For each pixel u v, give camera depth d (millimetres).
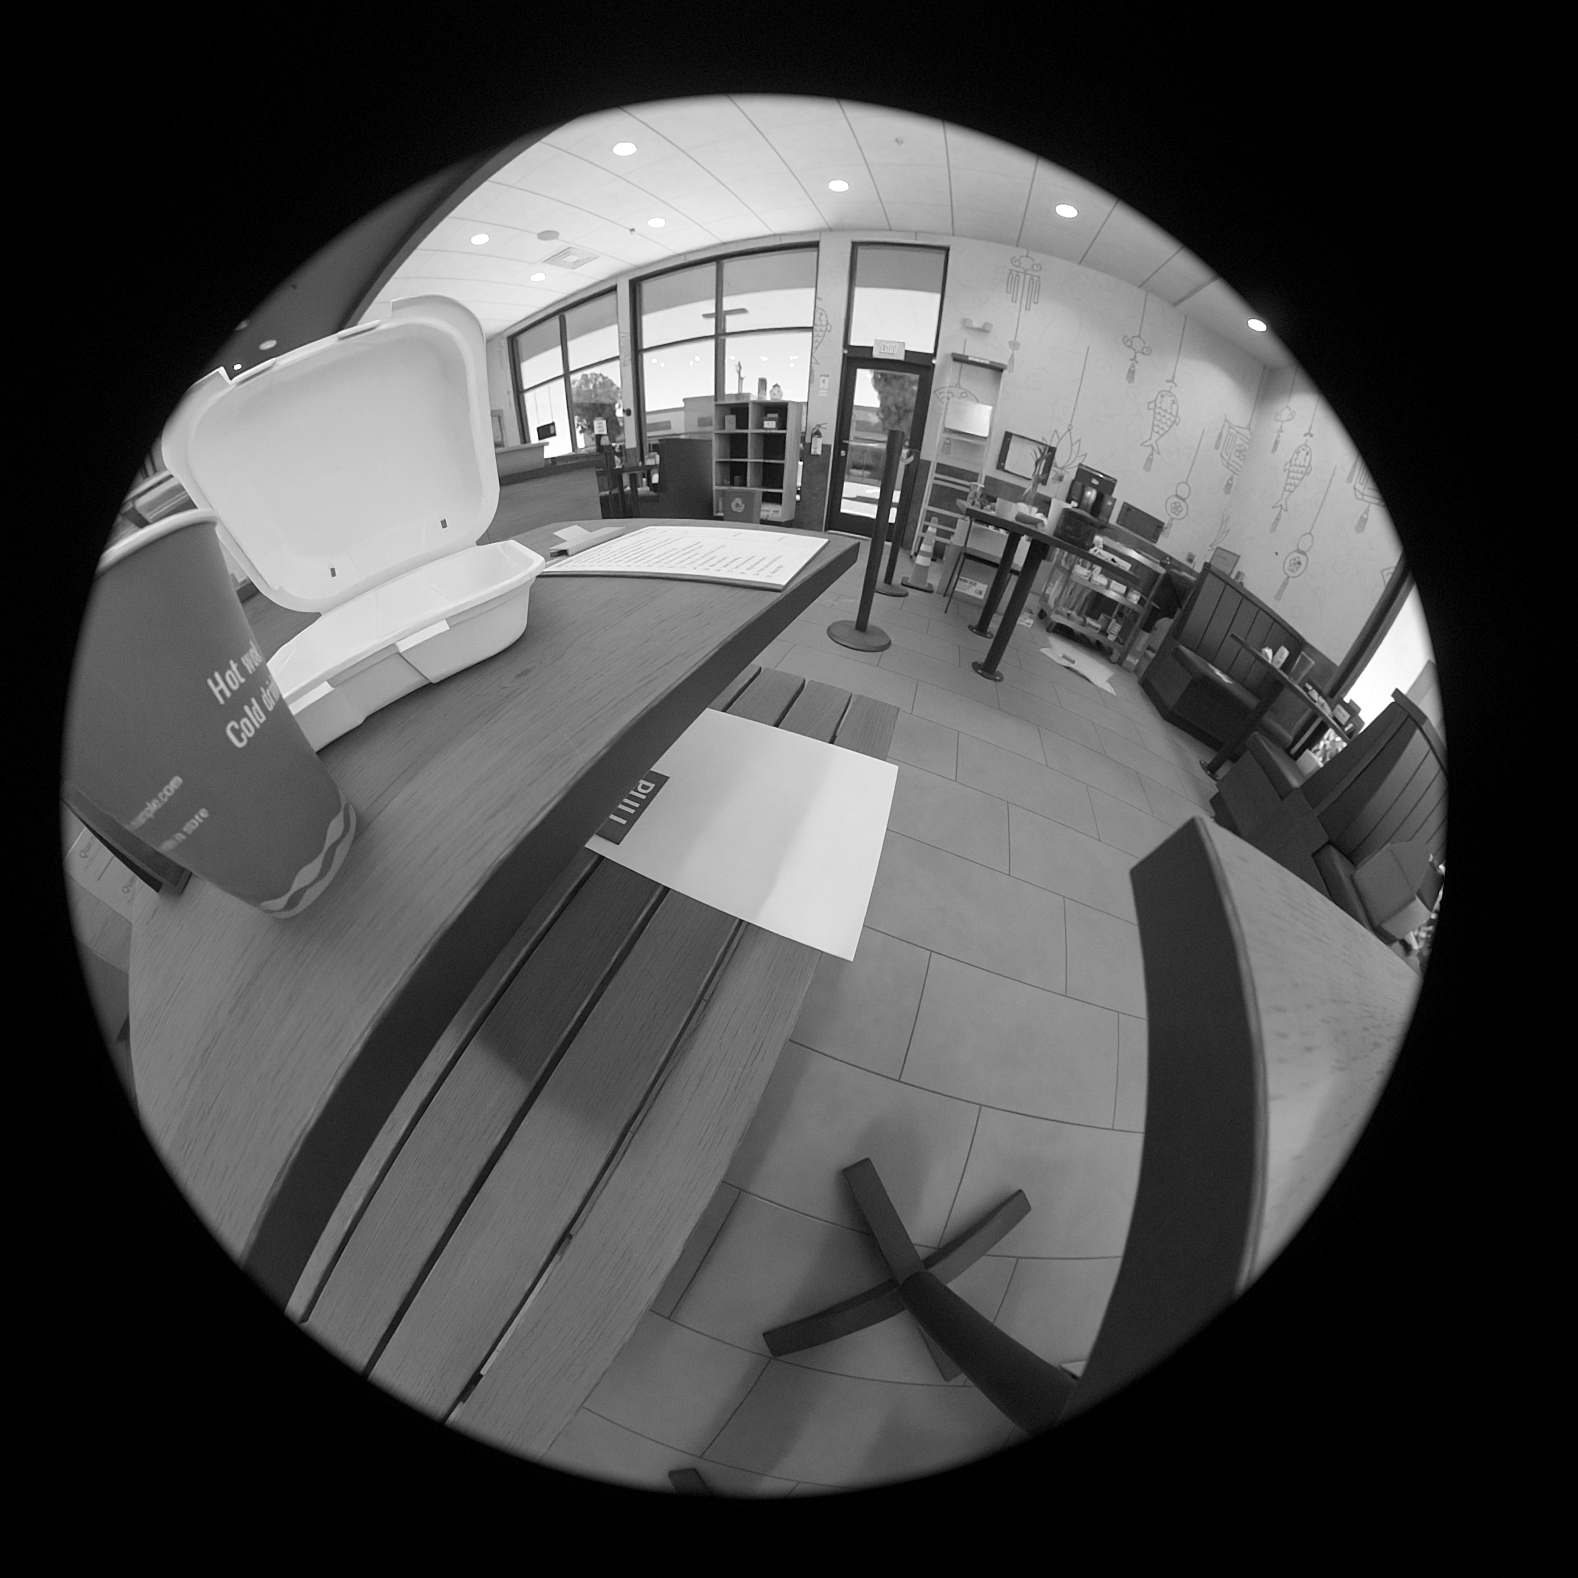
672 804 462
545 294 1950
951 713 1403
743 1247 387
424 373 114
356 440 119
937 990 715
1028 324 1346
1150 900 70
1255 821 817
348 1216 104
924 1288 263
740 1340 254
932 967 751
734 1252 380
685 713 182
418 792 116
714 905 376
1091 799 1119
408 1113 198
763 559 303
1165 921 62
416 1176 161
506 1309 101
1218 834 55
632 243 1352
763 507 3647
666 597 240
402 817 108
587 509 1497
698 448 3238
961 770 1180
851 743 553
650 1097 568
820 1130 537
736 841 429
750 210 1000
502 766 127
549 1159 205
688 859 411
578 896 374
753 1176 479
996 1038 632
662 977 325
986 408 2148
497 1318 92
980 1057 609
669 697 163
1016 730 1365
